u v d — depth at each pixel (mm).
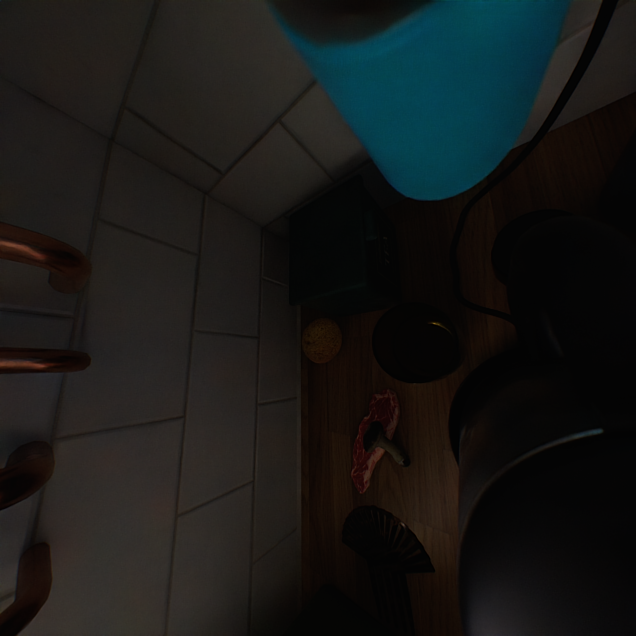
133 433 219
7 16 152
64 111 208
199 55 172
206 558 253
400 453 267
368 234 223
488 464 79
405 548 262
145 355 235
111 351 214
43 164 196
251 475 309
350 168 273
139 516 214
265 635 294
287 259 426
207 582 251
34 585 134
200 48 168
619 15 155
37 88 191
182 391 257
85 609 181
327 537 327
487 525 63
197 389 270
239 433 304
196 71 182
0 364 122
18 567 153
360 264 223
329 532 326
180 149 246
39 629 164
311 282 262
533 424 78
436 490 251
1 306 169
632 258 62
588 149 213
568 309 69
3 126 182
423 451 265
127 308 228
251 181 290
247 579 286
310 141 239
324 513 335
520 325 176
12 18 153
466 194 274
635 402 52
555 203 222
